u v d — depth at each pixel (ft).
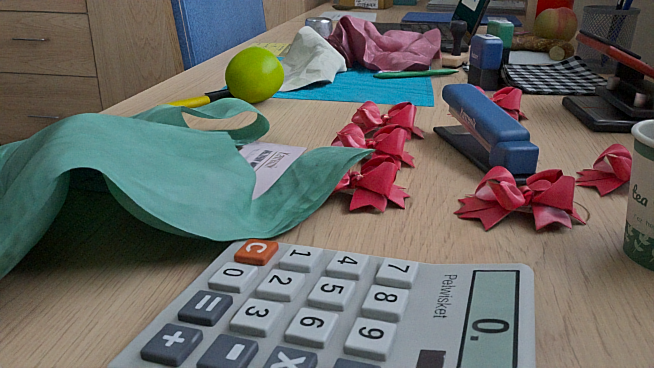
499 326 0.767
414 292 0.892
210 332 0.810
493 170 1.314
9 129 7.253
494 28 2.966
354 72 2.803
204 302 0.855
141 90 6.721
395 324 0.816
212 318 0.820
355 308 0.856
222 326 0.823
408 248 1.149
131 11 6.362
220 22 3.572
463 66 2.923
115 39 6.526
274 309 0.834
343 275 0.934
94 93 6.843
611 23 2.930
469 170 1.566
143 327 0.898
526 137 1.487
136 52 6.544
